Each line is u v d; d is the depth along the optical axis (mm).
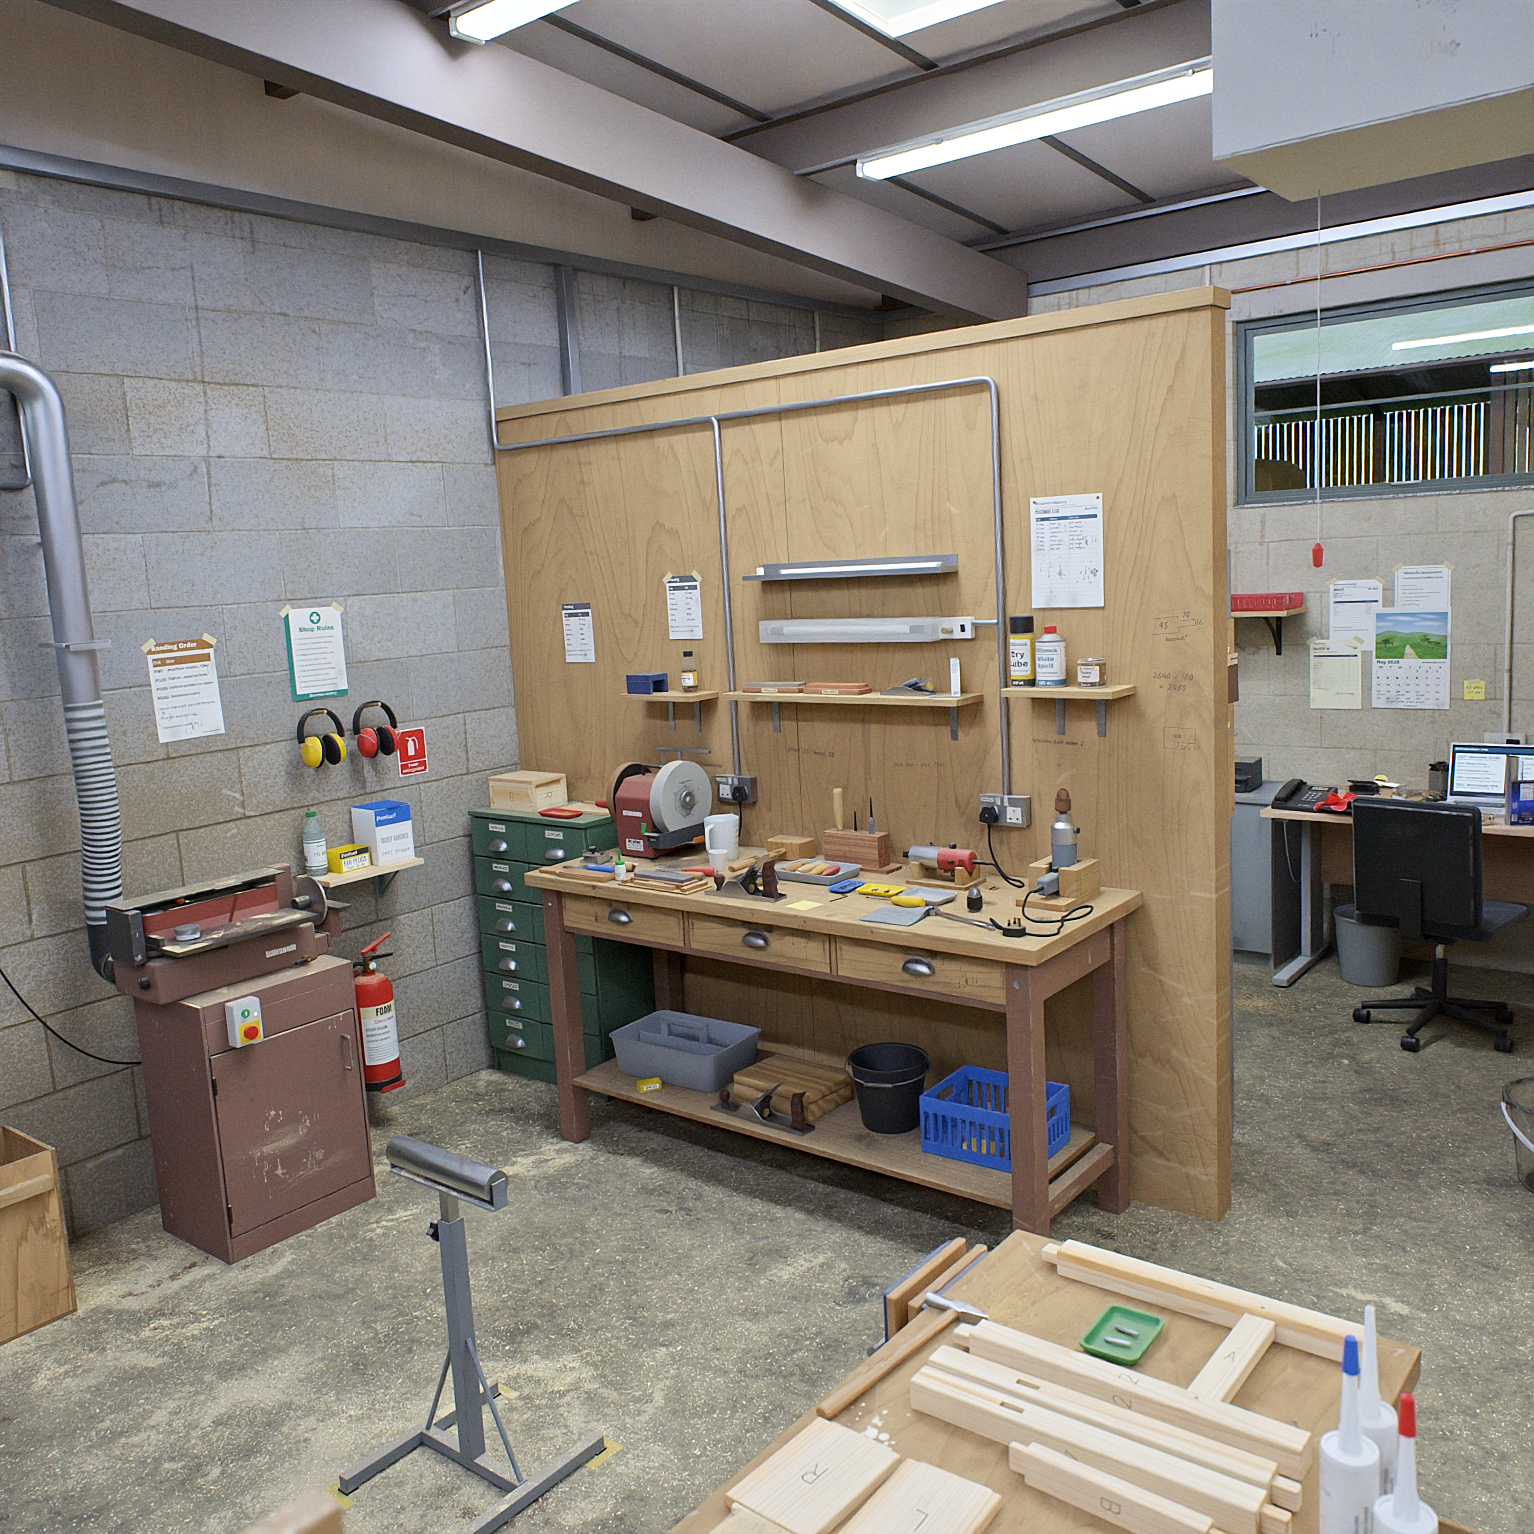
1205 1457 1495
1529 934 5498
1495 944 5582
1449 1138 4090
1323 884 5982
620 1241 3748
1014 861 3896
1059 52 4305
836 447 4066
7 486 3683
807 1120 3937
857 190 5834
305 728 4456
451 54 3739
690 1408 2990
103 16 3094
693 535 4469
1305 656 5885
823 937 3651
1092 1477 1471
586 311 5342
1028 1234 2075
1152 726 3576
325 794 4526
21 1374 3267
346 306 4500
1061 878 3569
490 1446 2899
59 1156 3899
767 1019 4584
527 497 4937
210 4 3196
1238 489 6011
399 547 4709
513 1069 5052
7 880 3752
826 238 5115
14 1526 2732
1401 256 5421
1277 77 2240
